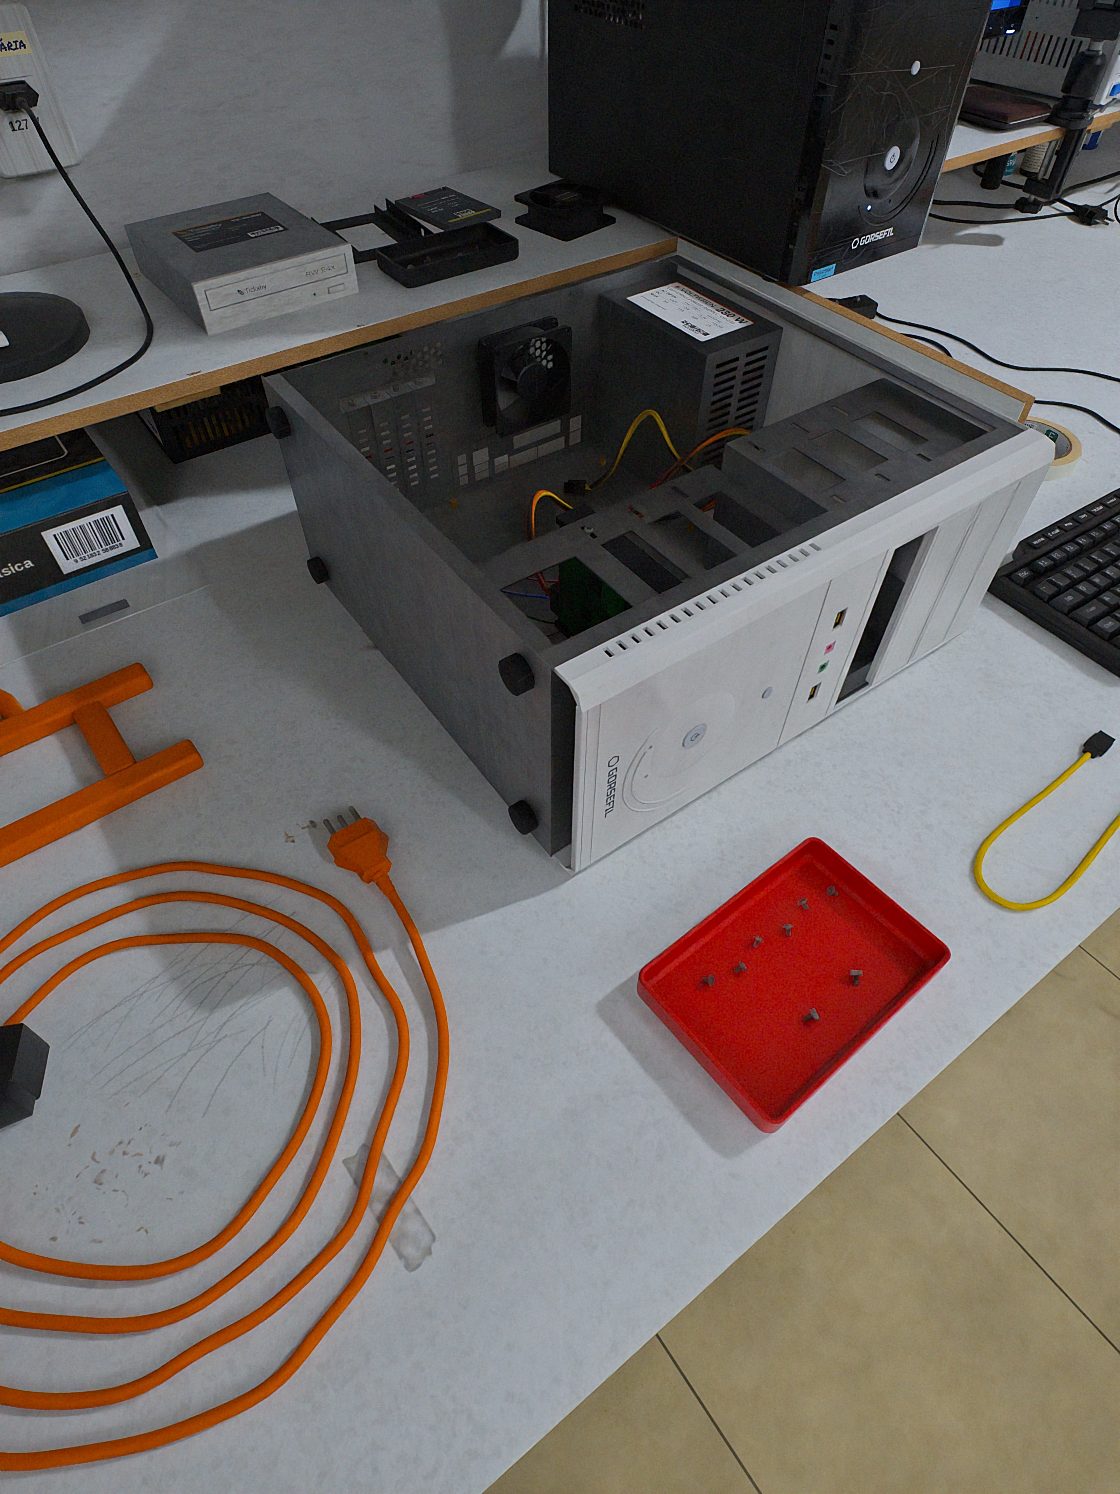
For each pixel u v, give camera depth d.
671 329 0.703
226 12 0.813
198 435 0.864
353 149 0.953
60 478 0.722
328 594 0.739
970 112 1.139
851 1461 0.964
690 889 0.552
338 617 0.720
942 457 0.559
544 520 0.777
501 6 0.949
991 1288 1.072
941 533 0.544
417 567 0.524
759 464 0.575
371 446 0.707
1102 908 0.544
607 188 0.911
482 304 0.800
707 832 0.581
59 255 0.856
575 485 0.793
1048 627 0.706
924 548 0.552
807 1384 1.009
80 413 0.656
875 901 0.534
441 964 0.518
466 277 0.813
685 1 0.732
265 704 0.655
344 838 0.554
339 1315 0.399
